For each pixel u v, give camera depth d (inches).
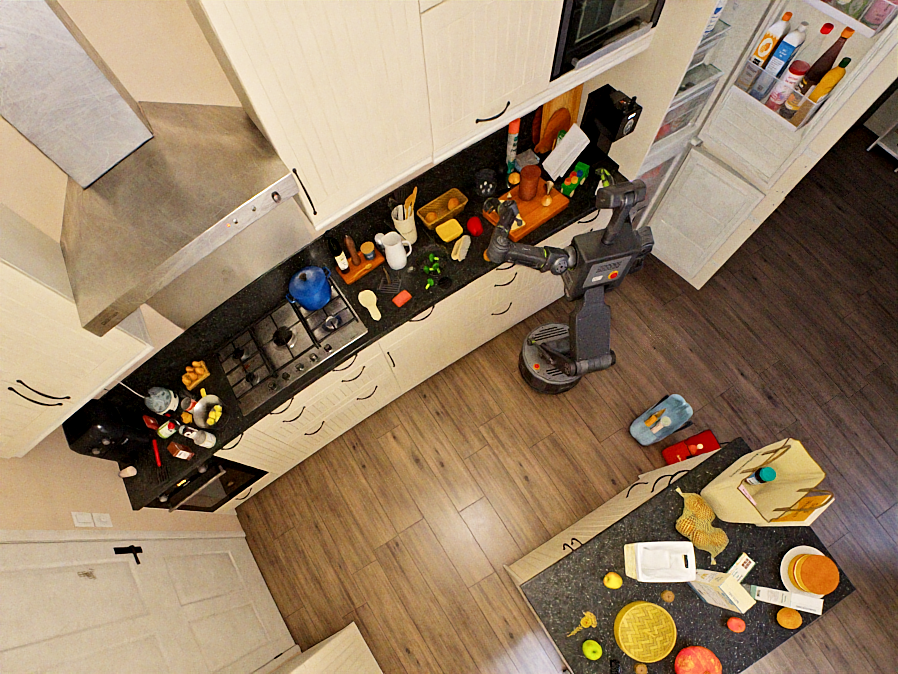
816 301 85.77
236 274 58.32
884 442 77.35
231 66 28.17
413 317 64.89
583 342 64.74
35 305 34.45
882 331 81.58
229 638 72.16
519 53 38.27
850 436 79.01
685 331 90.33
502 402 95.00
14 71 22.88
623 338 92.74
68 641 43.55
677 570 46.65
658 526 51.25
